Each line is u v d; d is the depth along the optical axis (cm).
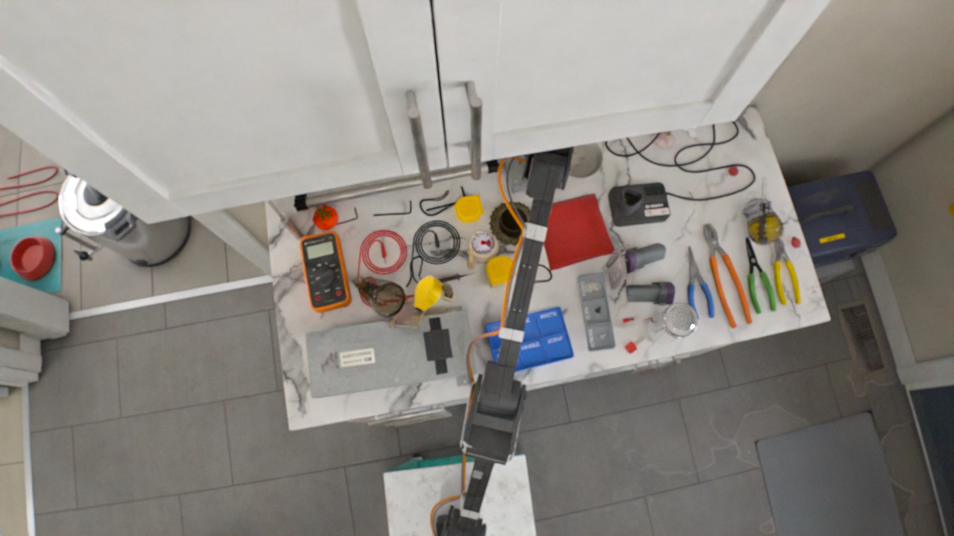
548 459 206.2
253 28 46.0
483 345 126.6
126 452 204.9
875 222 177.7
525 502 135.6
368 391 123.9
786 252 132.7
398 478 136.8
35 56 42.6
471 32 50.9
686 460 206.2
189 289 221.4
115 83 48.3
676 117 74.7
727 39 60.5
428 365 120.5
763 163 138.7
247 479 203.2
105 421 207.7
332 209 130.4
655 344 126.9
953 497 192.6
